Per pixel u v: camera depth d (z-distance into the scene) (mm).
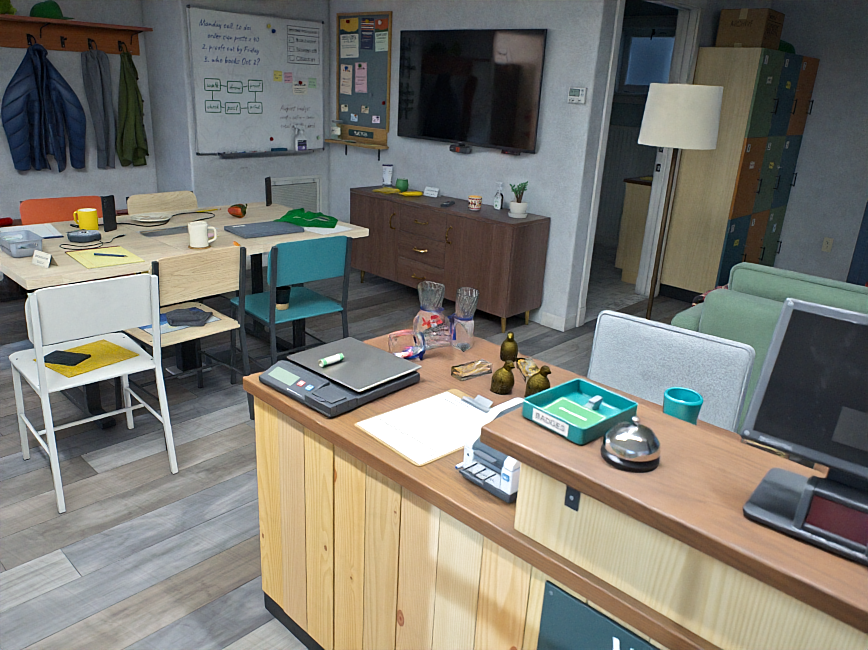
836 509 818
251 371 3572
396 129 5079
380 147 5115
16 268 2566
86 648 1832
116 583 2066
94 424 2966
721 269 4929
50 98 4514
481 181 4621
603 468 970
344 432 1494
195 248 2970
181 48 4605
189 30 4568
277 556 1864
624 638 1071
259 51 4976
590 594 1085
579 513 1092
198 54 4659
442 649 1426
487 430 1063
